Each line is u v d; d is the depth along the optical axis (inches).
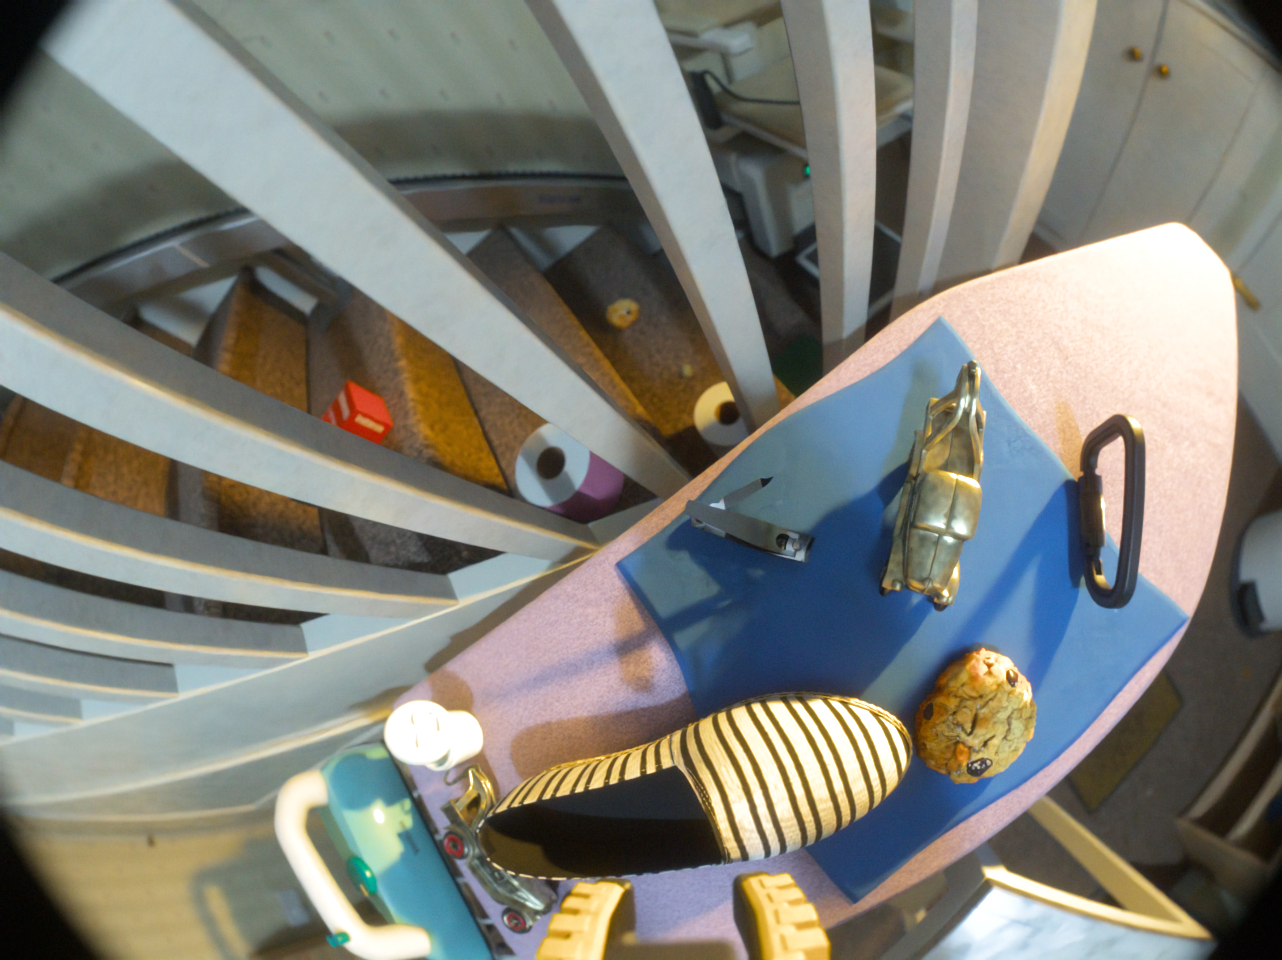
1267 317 15.81
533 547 14.19
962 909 6.33
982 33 7.15
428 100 25.36
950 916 6.54
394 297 5.62
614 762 8.88
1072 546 7.95
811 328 40.10
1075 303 9.29
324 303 28.41
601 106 5.37
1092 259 9.27
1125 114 17.86
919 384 10.58
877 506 10.18
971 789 7.17
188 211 18.85
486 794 10.45
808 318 40.55
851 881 7.35
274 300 27.81
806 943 2.69
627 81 4.82
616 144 6.27
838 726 7.63
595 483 21.65
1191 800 15.14
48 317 2.01
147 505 16.40
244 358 21.80
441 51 22.59
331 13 15.38
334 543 20.52
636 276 39.02
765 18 31.01
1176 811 15.81
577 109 32.61
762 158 35.65
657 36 4.39
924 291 15.52
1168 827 15.52
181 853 21.79
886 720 7.80
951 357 10.43
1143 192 21.91
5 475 2.18
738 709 8.78
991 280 10.52
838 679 9.30
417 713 10.66
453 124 28.17
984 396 9.83
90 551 3.98
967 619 8.59
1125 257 8.74
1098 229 30.52
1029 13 5.25
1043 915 4.89
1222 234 17.60
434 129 27.62
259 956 17.39
